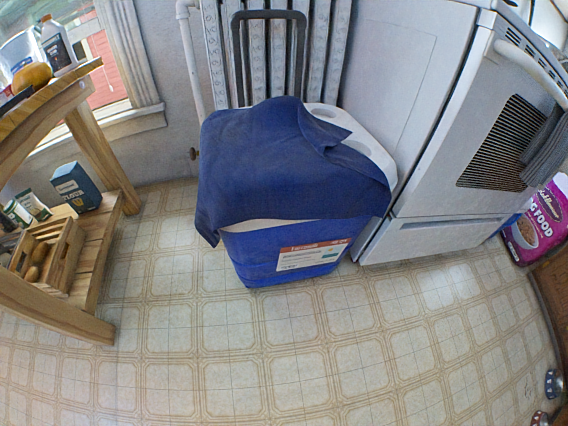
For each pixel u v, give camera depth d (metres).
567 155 0.194
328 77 0.586
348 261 0.895
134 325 0.760
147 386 0.641
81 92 0.494
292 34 0.458
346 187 0.390
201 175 0.395
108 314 0.779
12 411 0.469
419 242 0.680
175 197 1.118
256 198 0.379
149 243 0.964
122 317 0.775
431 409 0.555
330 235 0.551
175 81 0.725
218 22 0.406
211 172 0.386
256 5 0.370
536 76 0.102
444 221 0.614
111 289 0.840
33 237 0.677
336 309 0.789
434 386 0.600
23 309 0.342
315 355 0.705
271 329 0.759
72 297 0.608
